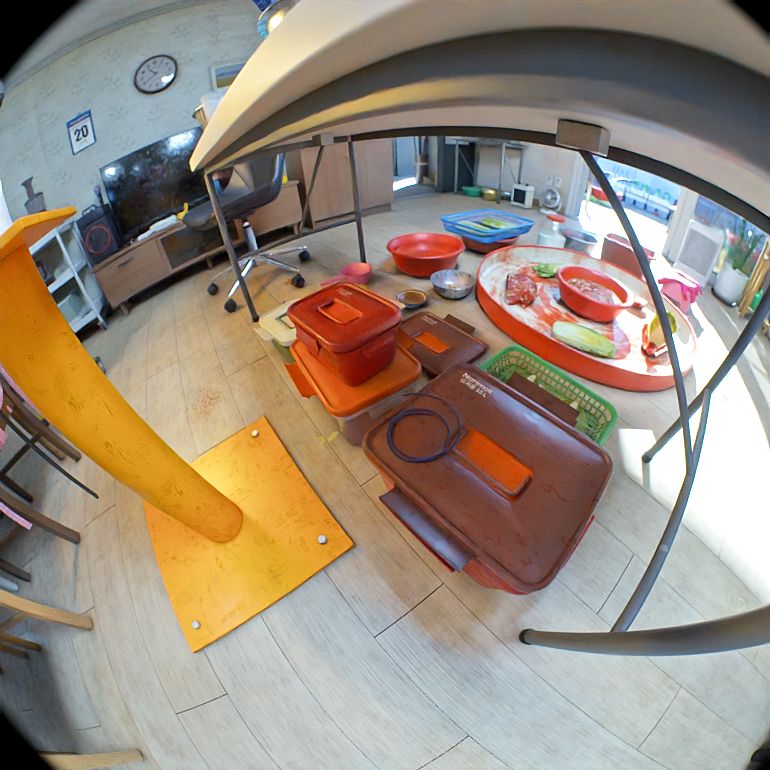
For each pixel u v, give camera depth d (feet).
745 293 4.336
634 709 0.833
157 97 2.754
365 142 5.928
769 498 1.557
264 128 0.714
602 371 2.701
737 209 0.747
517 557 1.099
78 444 0.774
